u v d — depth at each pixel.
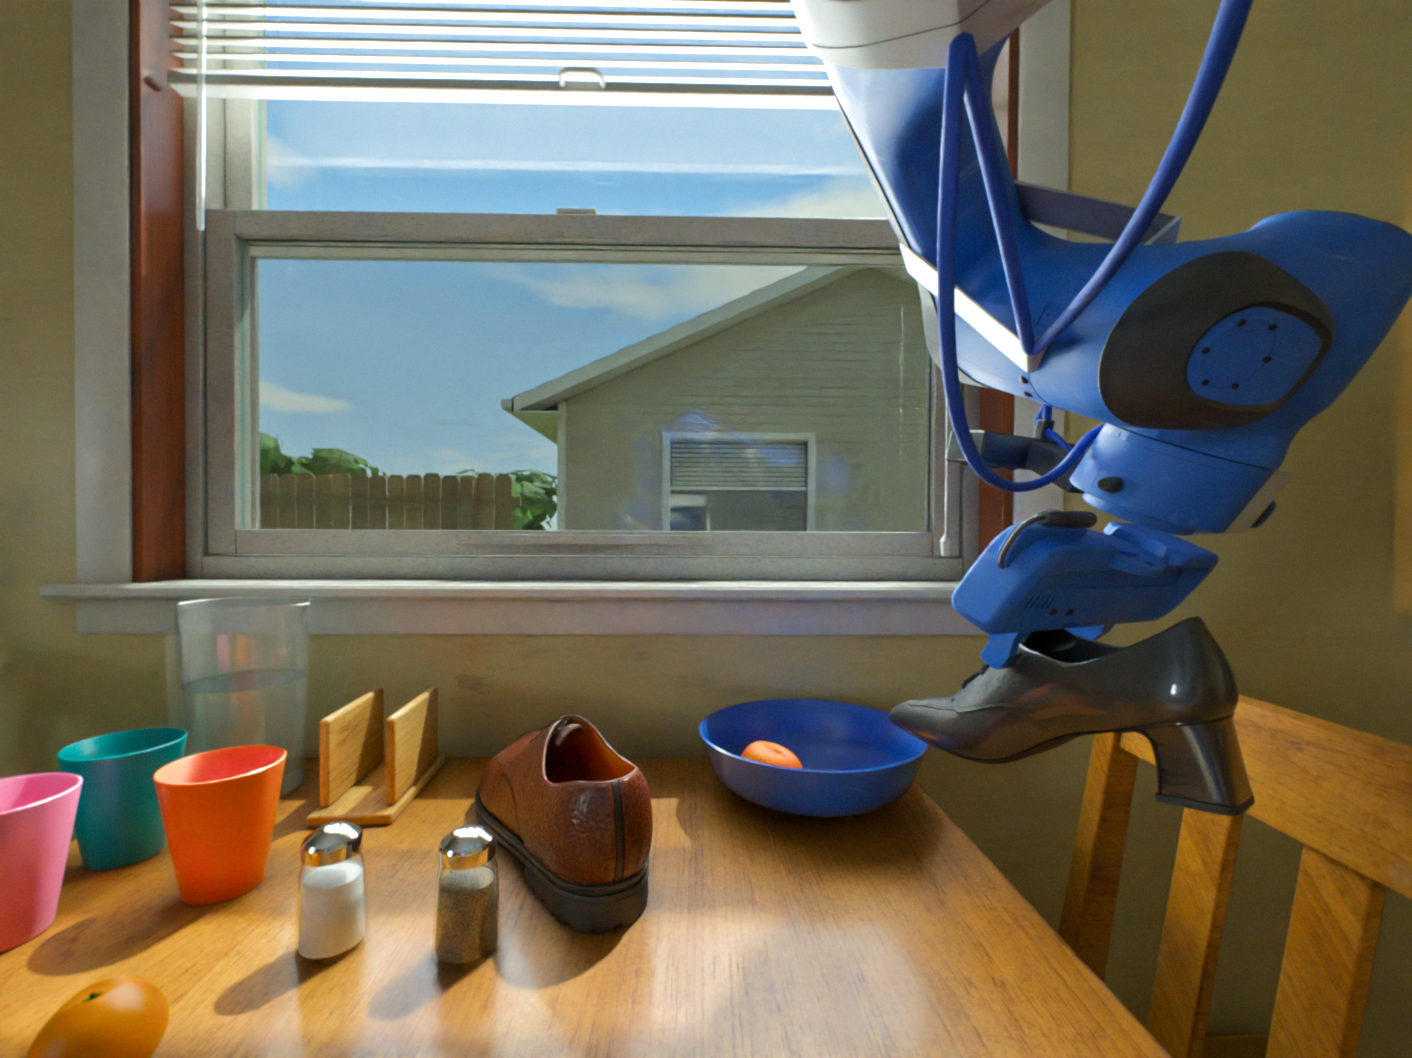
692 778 0.647
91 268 0.706
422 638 0.730
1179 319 0.256
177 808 0.411
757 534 0.805
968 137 0.294
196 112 0.778
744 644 0.737
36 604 0.721
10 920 0.376
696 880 0.458
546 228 0.794
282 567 0.788
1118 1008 0.336
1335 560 0.750
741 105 0.769
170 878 0.457
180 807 0.411
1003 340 0.315
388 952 0.378
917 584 0.747
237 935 0.393
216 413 0.789
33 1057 0.267
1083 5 0.735
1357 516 0.750
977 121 0.205
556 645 0.733
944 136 0.202
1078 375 0.290
